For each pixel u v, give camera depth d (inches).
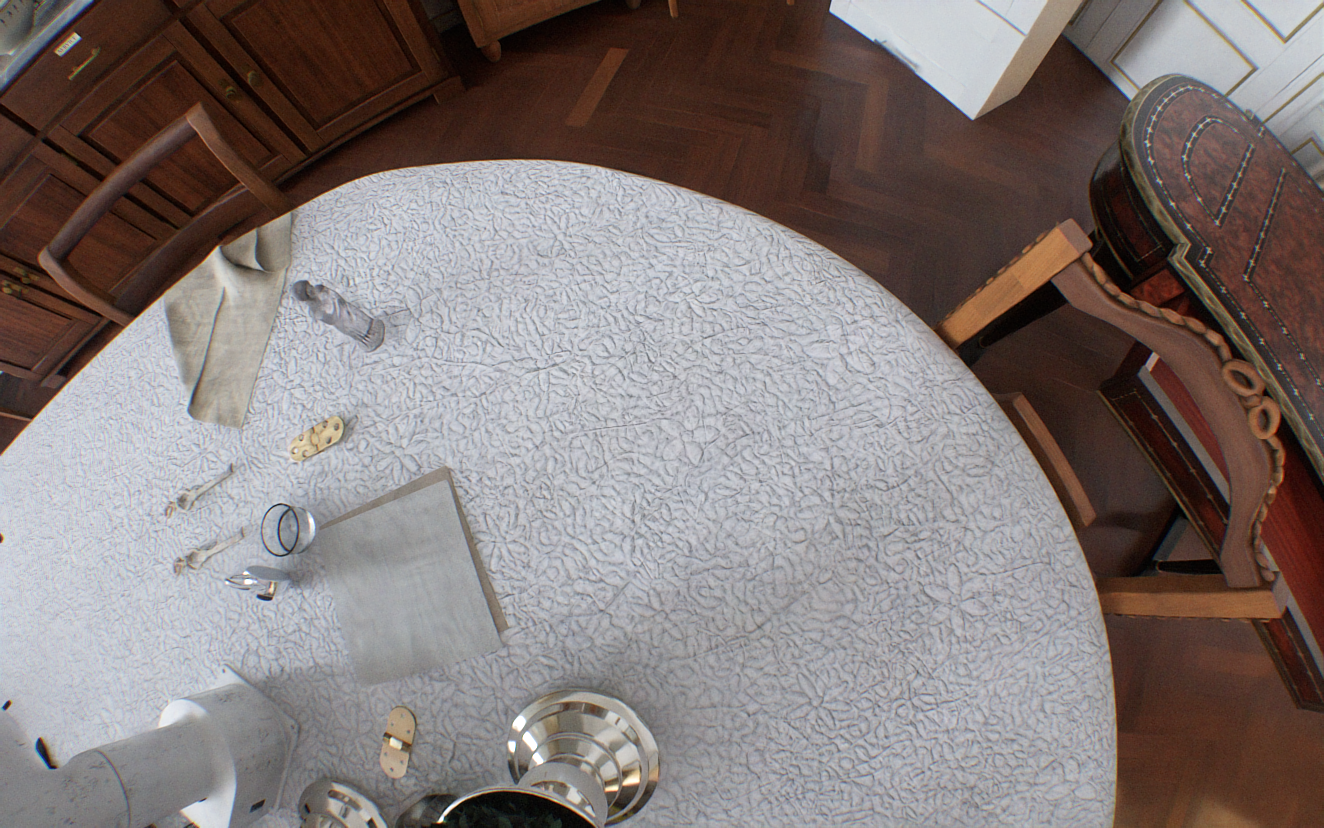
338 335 18.48
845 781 13.64
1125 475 42.93
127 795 7.80
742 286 18.12
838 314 17.64
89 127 30.95
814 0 62.56
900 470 16.19
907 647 14.70
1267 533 16.78
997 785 13.11
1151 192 17.93
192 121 15.94
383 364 18.03
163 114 36.11
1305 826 27.68
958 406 16.56
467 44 62.88
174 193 44.72
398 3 42.59
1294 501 17.01
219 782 11.16
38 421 18.51
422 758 14.26
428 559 16.01
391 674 14.99
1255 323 15.96
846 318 17.59
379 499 16.64
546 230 19.15
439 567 15.93
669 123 56.00
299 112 47.45
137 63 29.75
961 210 51.58
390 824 13.37
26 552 16.48
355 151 58.28
